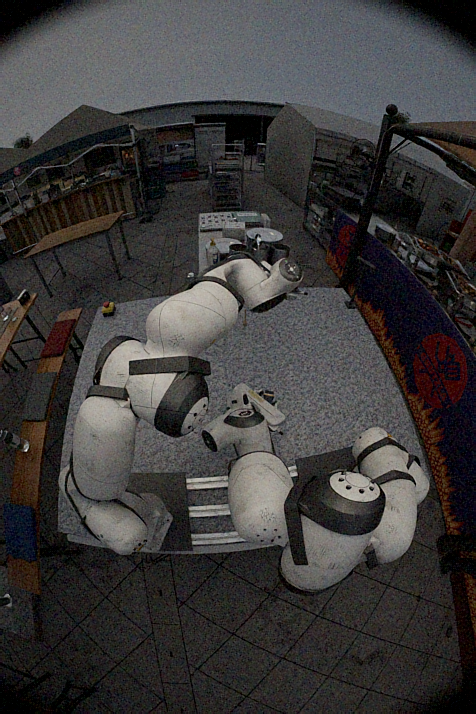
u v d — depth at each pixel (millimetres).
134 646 673
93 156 4121
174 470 806
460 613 579
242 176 3456
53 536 1075
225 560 1138
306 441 876
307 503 232
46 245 2119
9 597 625
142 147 4050
